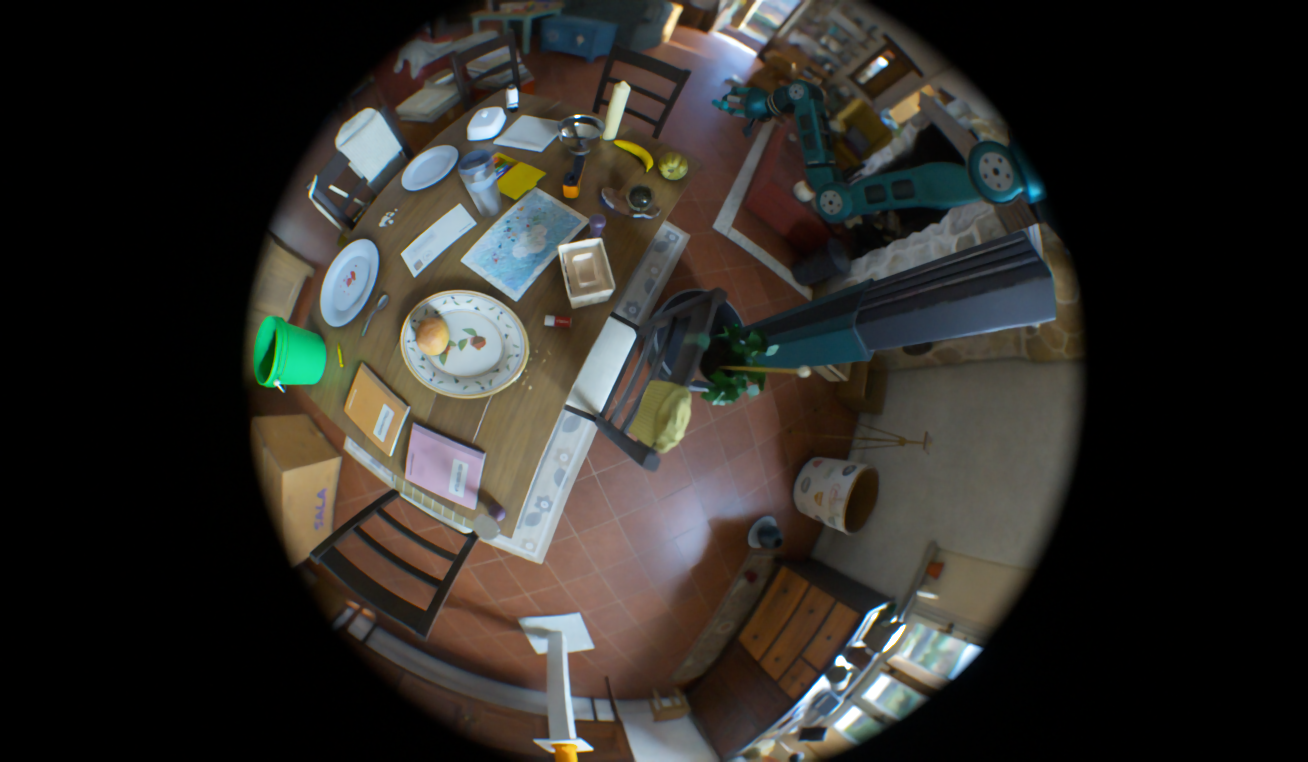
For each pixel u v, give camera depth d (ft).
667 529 4.493
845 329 1.662
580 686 3.246
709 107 6.122
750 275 5.636
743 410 5.240
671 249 4.988
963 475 3.045
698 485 4.779
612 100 1.603
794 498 5.463
